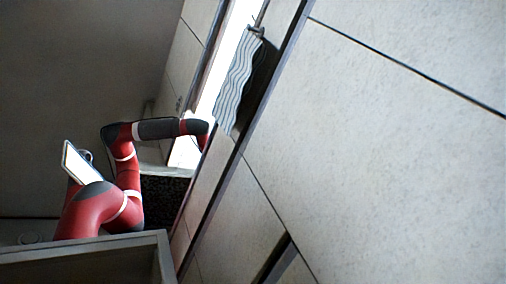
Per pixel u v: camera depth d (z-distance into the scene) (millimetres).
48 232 2572
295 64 578
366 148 418
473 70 316
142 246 718
